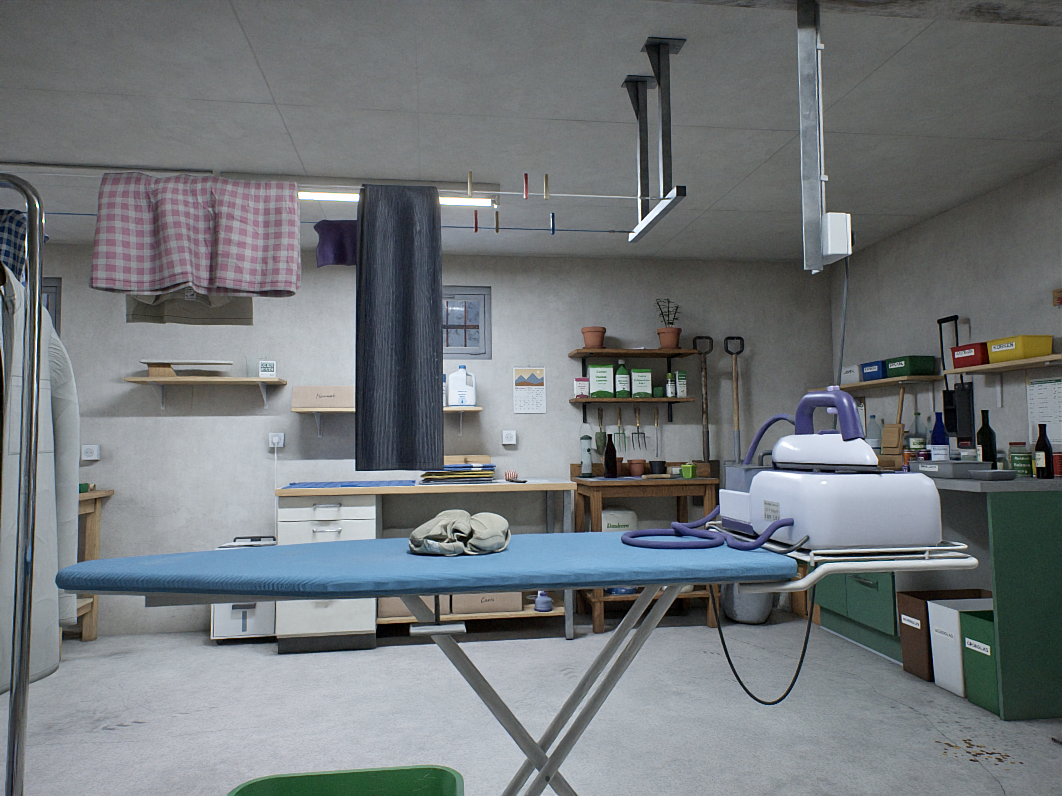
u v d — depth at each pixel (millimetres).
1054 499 2965
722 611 4711
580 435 4809
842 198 3763
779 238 4488
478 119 2789
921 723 2850
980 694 3011
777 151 3138
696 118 2805
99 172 3299
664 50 2270
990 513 2927
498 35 2221
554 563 1127
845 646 3900
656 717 2922
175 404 4469
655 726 2831
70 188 3500
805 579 1140
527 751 1240
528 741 1244
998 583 2908
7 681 1322
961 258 3892
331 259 2360
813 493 1181
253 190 2002
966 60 2418
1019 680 2893
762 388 5008
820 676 3412
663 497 4861
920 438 4067
